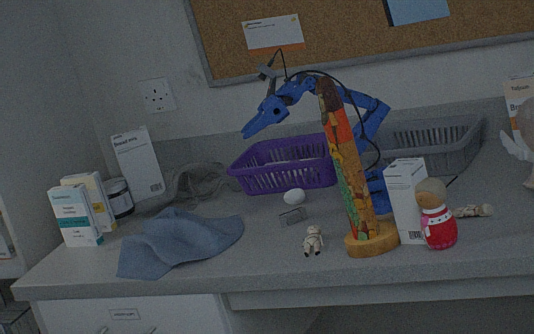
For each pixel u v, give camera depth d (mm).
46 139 2859
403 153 2409
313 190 2560
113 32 2886
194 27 2757
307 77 2219
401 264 2071
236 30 2717
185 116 2893
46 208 2833
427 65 2553
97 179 2662
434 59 2540
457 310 2773
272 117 2211
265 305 2292
